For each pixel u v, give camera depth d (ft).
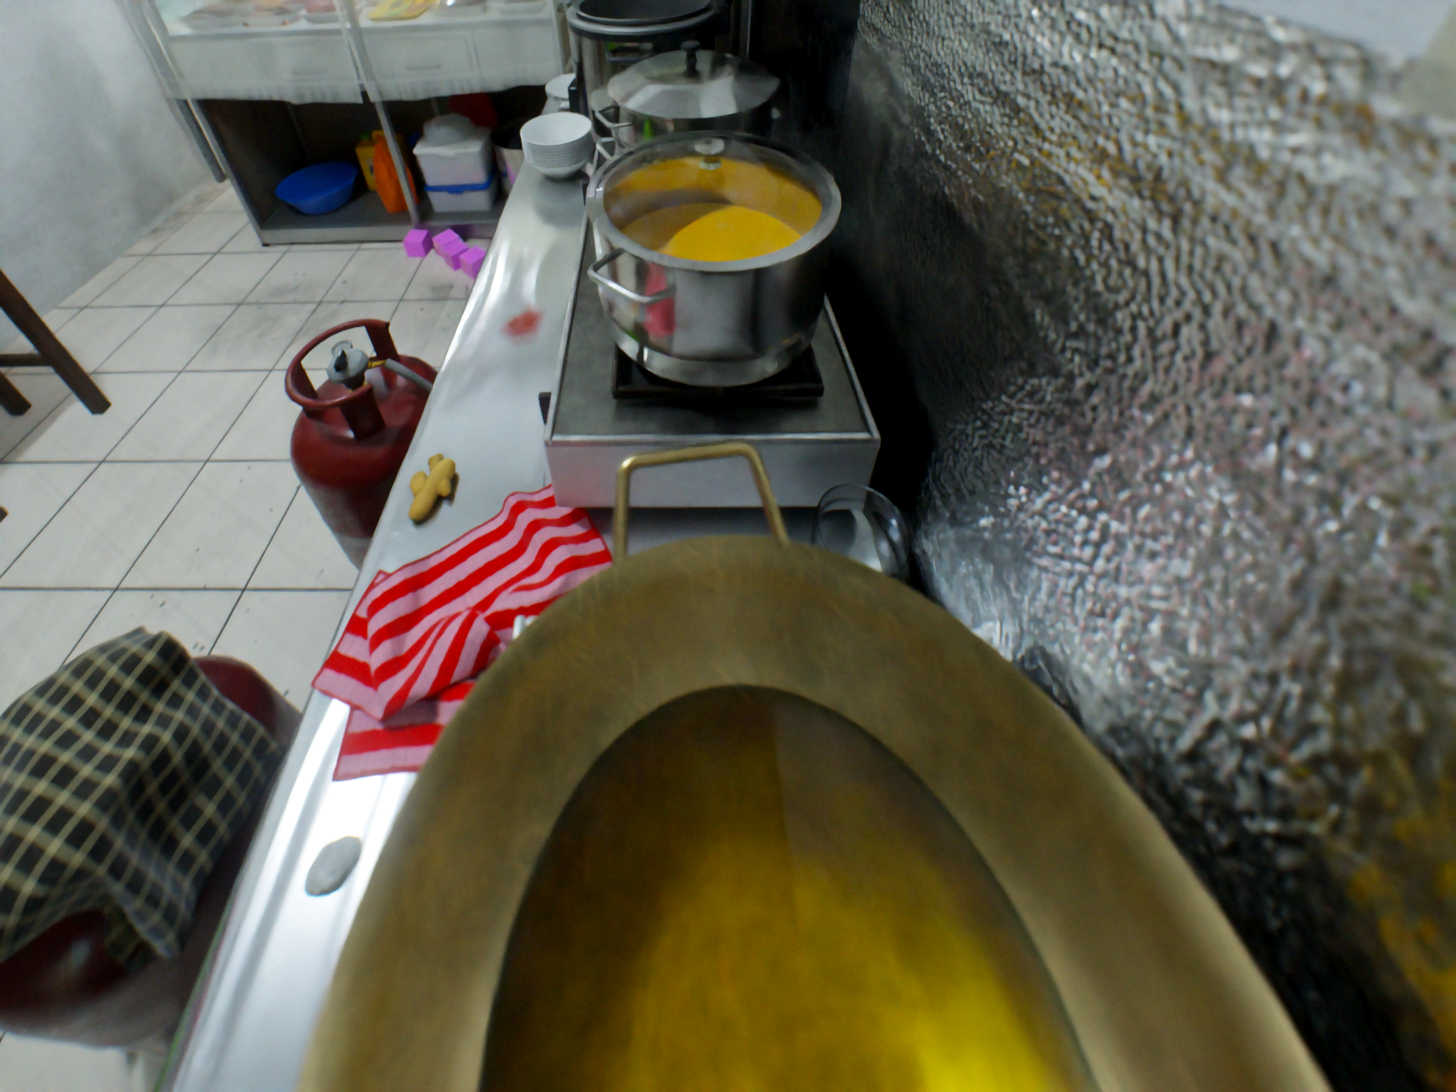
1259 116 0.797
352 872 1.501
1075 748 0.938
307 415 3.480
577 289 2.644
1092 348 1.125
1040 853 0.931
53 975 1.818
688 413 2.058
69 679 2.106
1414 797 0.652
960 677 1.063
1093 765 0.917
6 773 1.884
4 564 4.328
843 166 2.646
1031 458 1.328
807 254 1.742
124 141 7.800
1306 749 0.763
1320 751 0.746
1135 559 1.037
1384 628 0.675
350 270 7.153
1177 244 0.931
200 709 2.209
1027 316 1.326
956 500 1.687
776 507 1.248
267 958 1.390
